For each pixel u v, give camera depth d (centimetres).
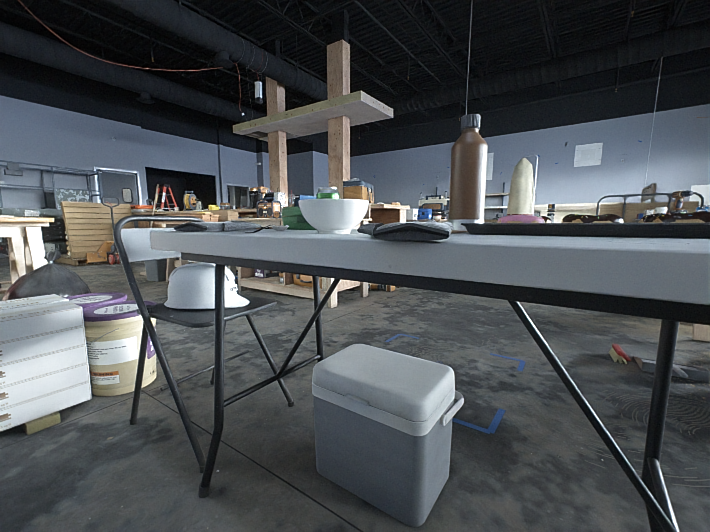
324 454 98.2
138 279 442.7
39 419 123.8
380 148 1225.3
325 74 856.2
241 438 117.5
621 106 829.4
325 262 50.8
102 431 122.2
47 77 750.6
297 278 324.0
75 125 794.4
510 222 63.7
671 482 99.1
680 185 785.4
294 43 709.7
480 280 37.7
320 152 1230.1
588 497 93.2
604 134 853.3
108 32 684.3
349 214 64.7
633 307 34.8
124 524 85.1
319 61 788.0
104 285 401.3
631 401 142.5
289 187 1284.3
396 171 1198.0
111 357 143.9
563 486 96.8
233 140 1156.5
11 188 717.1
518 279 35.4
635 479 56.0
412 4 585.0
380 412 84.0
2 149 702.9
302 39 695.0
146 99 729.3
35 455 110.4
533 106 934.6
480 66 823.5
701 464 106.6
